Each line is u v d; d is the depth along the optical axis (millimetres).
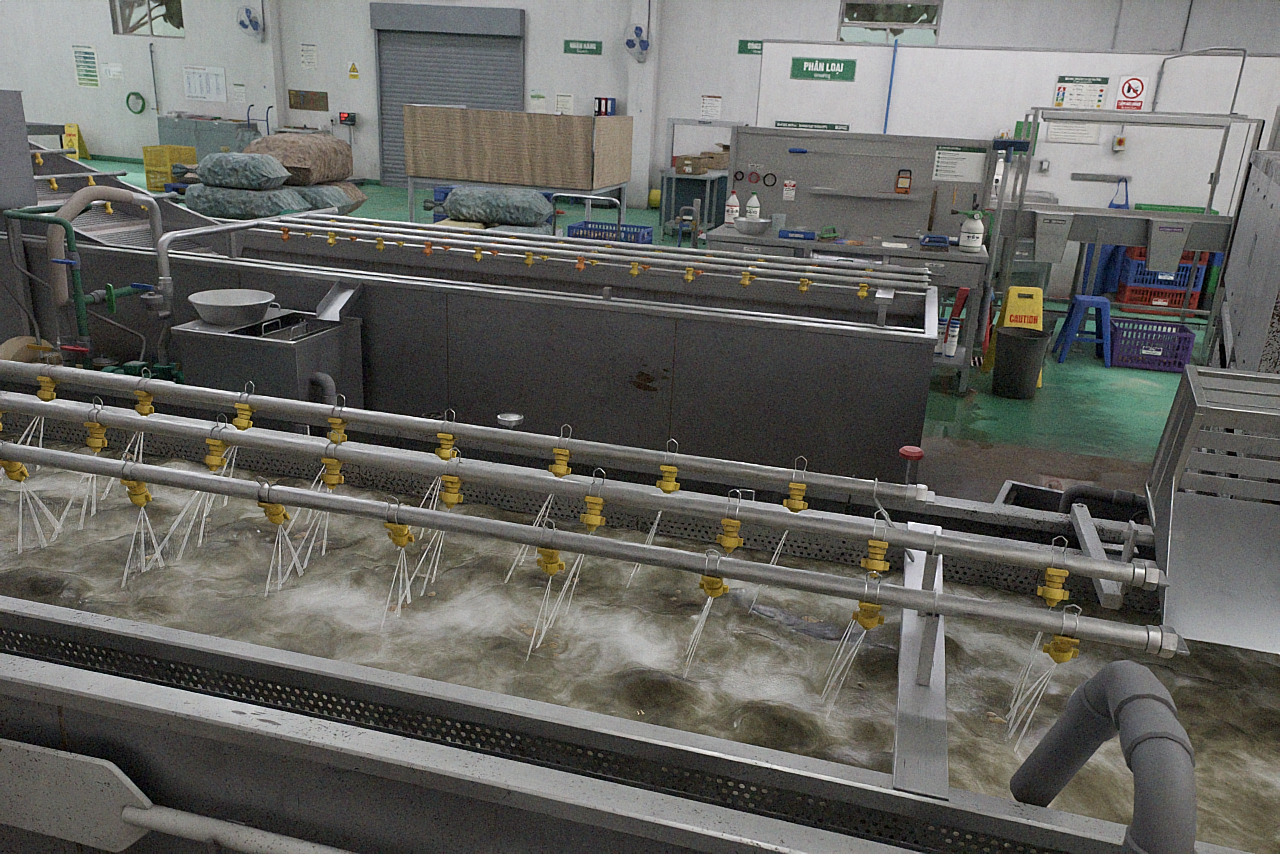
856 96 9626
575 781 1275
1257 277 2779
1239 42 13123
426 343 4490
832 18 14269
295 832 1389
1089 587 2063
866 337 3963
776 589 2045
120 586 1908
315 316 4533
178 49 17057
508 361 4411
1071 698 1219
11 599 1664
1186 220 7245
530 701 1456
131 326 4879
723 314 4116
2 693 1445
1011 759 1546
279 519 1797
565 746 1464
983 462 5022
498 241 4845
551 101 15656
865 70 9539
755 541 2377
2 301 5033
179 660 1568
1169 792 954
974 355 7242
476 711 1448
